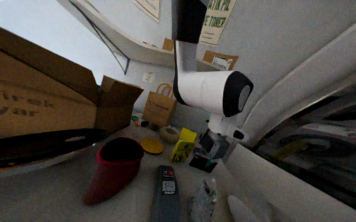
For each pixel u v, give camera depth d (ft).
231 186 0.764
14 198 0.440
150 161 0.749
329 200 1.082
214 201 0.350
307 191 1.137
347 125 1.743
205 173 0.803
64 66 0.995
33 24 2.306
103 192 0.389
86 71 1.101
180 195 0.509
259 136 1.857
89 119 0.610
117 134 0.897
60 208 0.407
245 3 1.636
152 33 1.898
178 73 0.594
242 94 0.347
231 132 0.591
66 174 0.485
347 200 1.202
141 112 2.326
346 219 1.048
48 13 2.213
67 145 0.468
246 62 1.720
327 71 1.633
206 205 0.372
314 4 1.599
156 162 0.772
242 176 1.538
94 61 2.272
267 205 1.303
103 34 1.607
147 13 1.857
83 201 0.414
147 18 1.874
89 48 2.222
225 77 0.330
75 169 0.501
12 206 0.425
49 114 0.614
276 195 1.252
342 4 1.593
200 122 2.146
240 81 0.313
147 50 1.347
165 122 1.774
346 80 1.612
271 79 1.731
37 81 0.497
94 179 0.383
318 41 1.638
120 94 0.715
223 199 0.620
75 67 1.042
